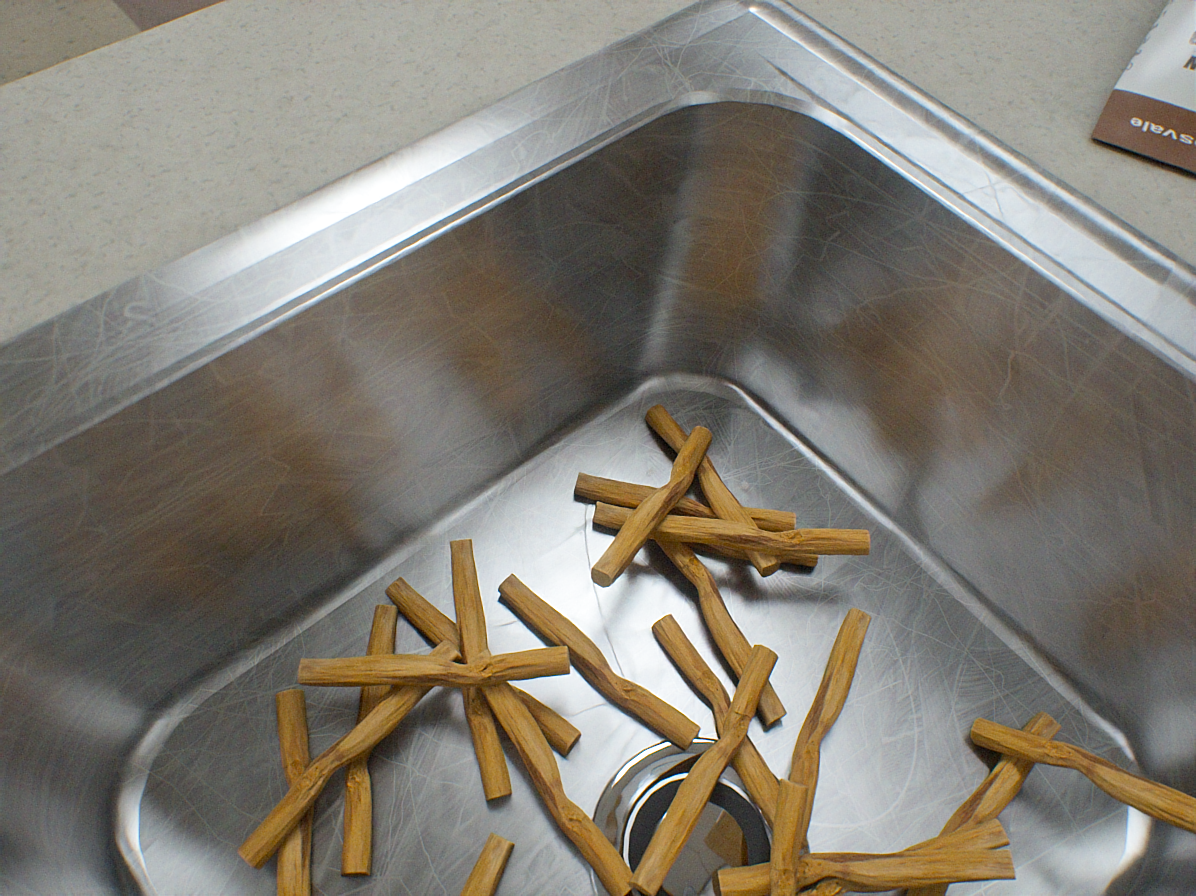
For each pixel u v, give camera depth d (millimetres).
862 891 311
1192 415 266
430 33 330
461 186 284
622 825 326
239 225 274
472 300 308
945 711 356
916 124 311
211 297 256
